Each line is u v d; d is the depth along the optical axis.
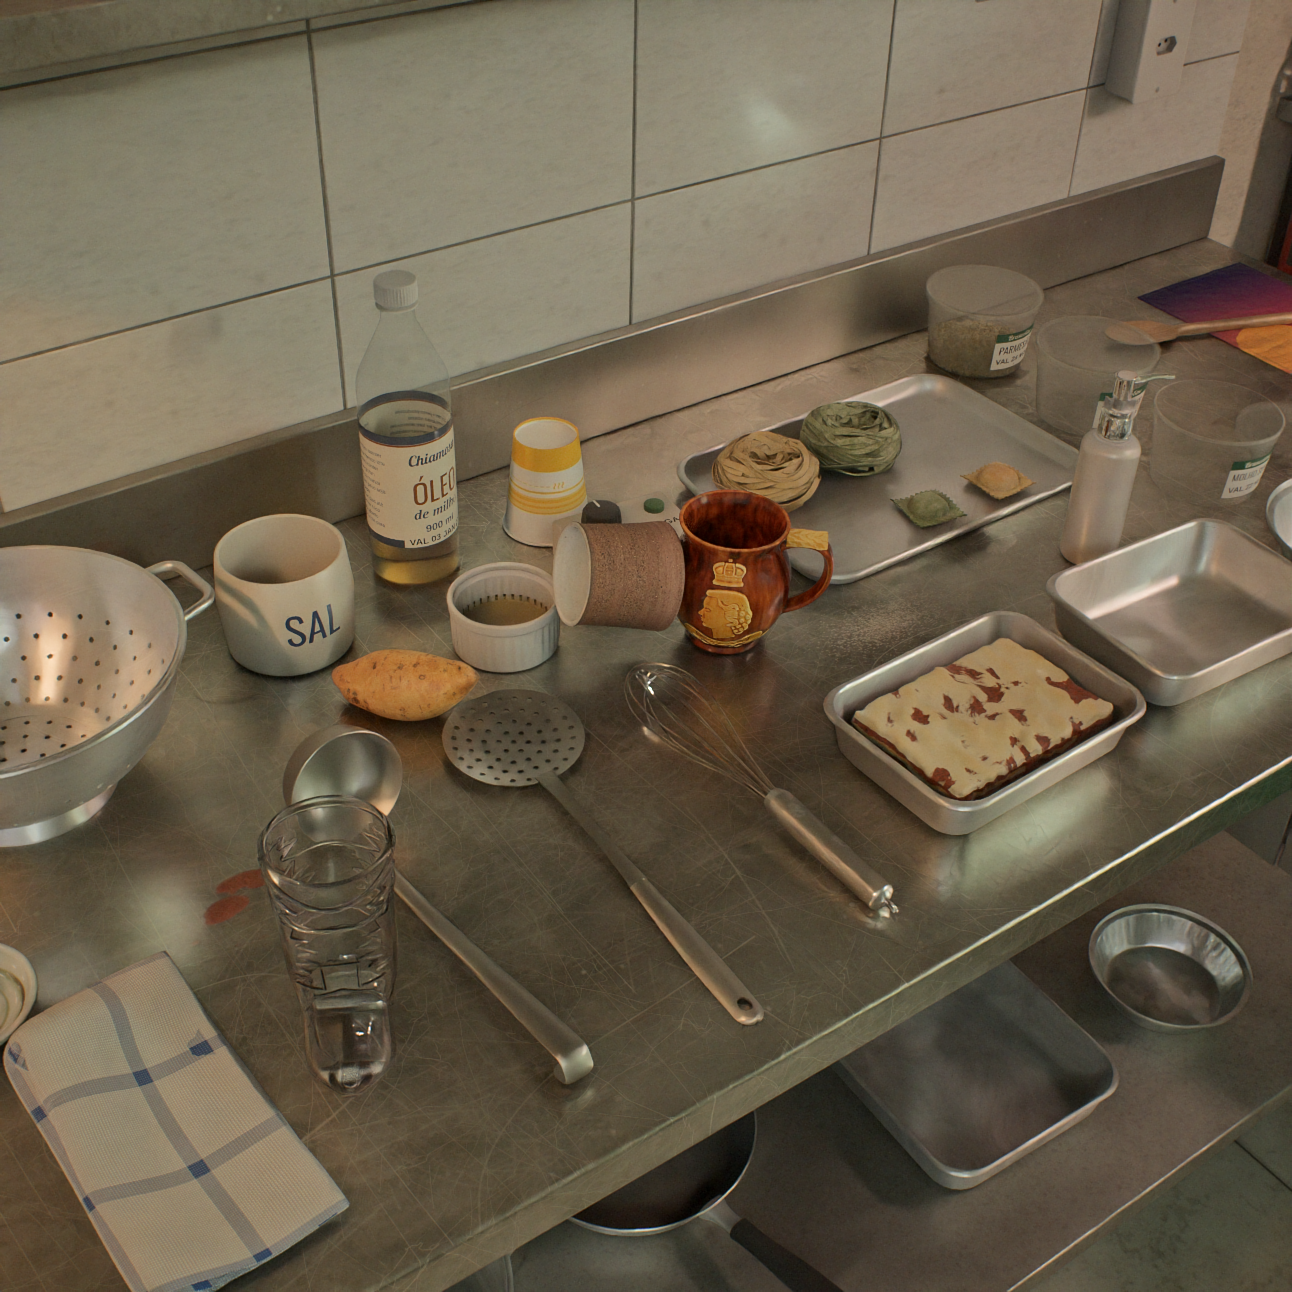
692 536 1.243
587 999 1.027
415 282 1.238
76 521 1.294
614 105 1.414
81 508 1.291
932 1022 1.834
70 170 1.168
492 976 1.016
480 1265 0.915
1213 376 1.704
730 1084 0.978
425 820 1.152
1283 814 1.369
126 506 1.314
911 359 1.717
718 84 1.467
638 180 1.471
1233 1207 1.918
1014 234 1.778
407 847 1.130
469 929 1.072
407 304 1.240
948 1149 1.700
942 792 1.137
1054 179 1.804
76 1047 0.941
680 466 1.499
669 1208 1.635
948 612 1.362
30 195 1.161
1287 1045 1.817
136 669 1.198
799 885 1.110
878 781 1.174
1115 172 1.859
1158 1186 1.676
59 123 1.146
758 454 1.485
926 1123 1.726
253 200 1.264
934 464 1.547
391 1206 0.906
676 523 1.386
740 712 1.253
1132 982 1.885
